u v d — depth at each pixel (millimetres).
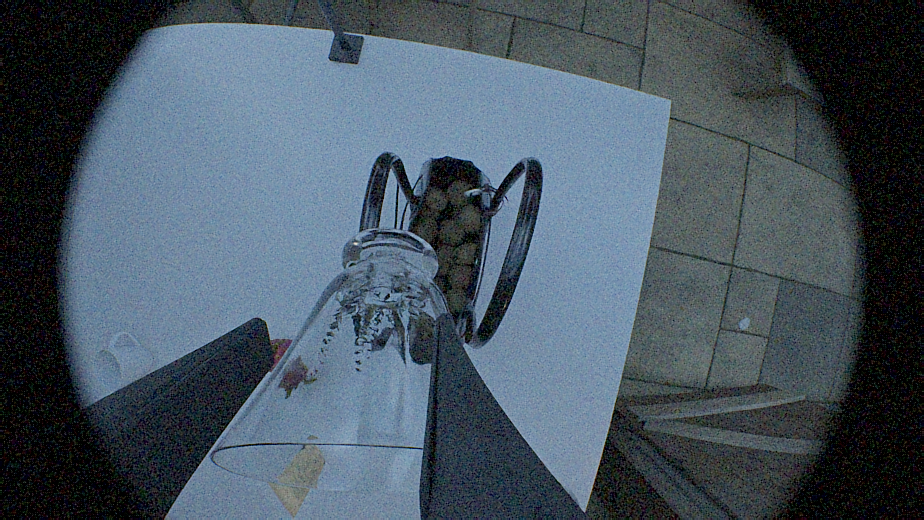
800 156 1488
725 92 1464
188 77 655
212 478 690
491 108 678
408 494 703
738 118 1470
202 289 674
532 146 683
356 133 672
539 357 700
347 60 655
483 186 454
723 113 1467
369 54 666
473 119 678
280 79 663
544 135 683
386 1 1405
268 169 669
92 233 660
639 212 695
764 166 1483
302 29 660
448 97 675
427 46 669
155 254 668
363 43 665
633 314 703
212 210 669
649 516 1078
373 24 1398
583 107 683
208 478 689
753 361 1518
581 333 701
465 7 1420
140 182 661
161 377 61
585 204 691
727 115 1468
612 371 706
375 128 673
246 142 666
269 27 657
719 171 1478
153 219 665
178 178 663
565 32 1433
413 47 668
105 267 664
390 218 680
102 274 665
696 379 1510
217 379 73
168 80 653
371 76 668
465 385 60
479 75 675
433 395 59
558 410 706
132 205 662
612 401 708
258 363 90
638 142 689
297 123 667
